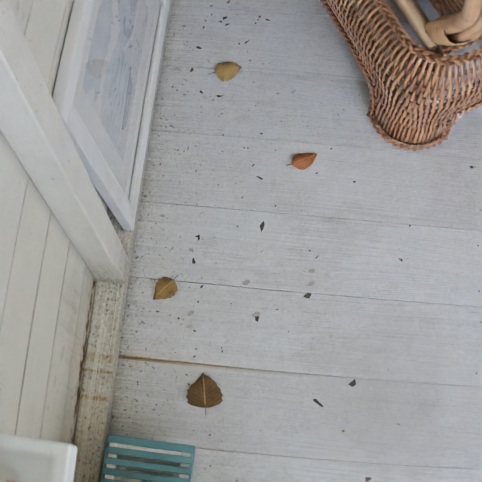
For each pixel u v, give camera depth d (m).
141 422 1.260
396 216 1.360
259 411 1.262
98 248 1.133
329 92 1.438
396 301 1.314
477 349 1.284
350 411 1.258
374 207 1.366
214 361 1.290
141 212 1.374
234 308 1.317
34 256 0.955
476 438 1.237
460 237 1.346
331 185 1.381
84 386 1.245
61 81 0.965
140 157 1.340
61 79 0.966
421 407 1.256
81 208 0.986
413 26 1.129
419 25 1.120
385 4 1.140
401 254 1.339
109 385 1.245
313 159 1.394
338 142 1.406
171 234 1.360
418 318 1.303
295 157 1.391
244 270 1.337
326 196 1.375
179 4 1.508
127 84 1.268
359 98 1.433
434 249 1.340
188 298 1.324
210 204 1.375
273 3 1.503
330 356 1.288
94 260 1.191
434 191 1.373
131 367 1.289
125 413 1.265
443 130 1.372
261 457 1.239
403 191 1.374
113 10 1.162
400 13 1.491
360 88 1.440
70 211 1.000
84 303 1.231
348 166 1.391
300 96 1.437
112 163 1.215
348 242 1.348
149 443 1.172
